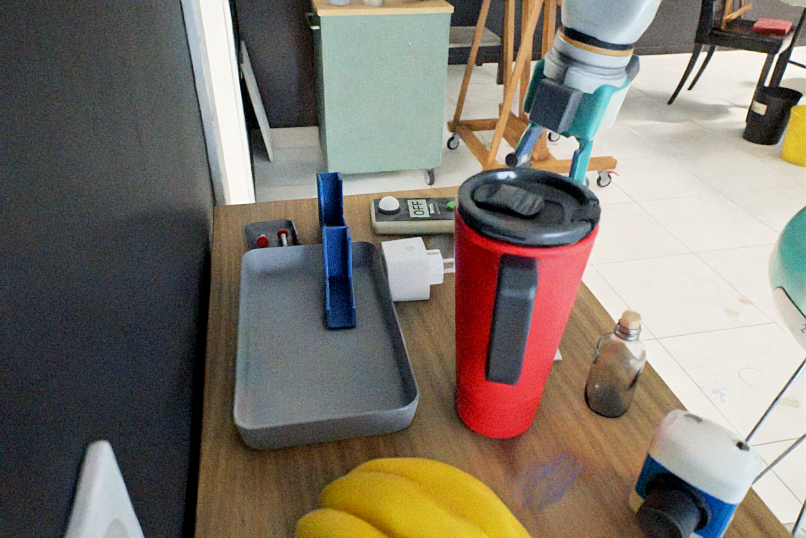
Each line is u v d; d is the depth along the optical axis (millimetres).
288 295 658
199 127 833
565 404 540
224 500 452
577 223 384
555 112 497
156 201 469
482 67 4524
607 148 3307
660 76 4424
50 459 221
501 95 4000
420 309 648
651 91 4135
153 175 469
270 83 3278
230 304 646
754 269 2355
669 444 396
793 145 3140
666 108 3860
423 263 629
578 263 400
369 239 763
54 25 280
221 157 922
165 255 482
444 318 636
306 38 3192
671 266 2358
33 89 245
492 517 370
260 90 3287
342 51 2423
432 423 518
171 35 660
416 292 647
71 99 291
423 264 629
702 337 2010
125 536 269
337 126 2591
